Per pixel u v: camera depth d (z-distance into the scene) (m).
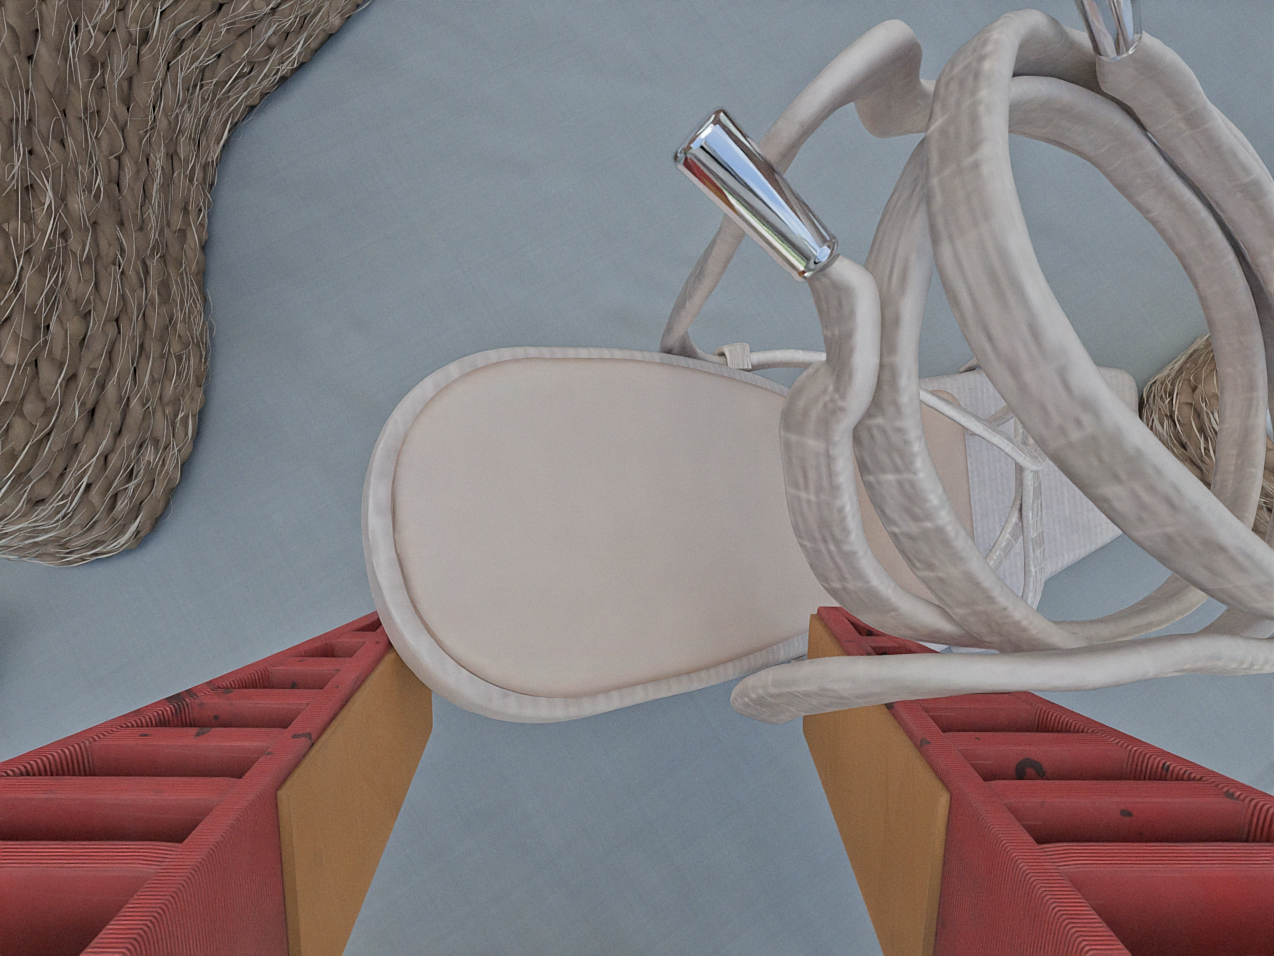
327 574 0.217
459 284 0.237
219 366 0.225
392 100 0.247
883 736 0.084
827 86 0.059
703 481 0.124
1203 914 0.059
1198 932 0.059
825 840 0.216
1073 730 0.081
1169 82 0.081
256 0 0.213
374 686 0.091
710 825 0.214
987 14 0.274
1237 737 0.232
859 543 0.064
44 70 0.157
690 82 0.258
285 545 0.217
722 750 0.218
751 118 0.258
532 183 0.246
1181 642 0.059
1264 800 0.067
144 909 0.051
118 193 0.184
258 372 0.226
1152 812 0.068
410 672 0.106
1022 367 0.051
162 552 0.214
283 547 0.217
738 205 0.055
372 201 0.240
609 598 0.106
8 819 0.065
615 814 0.212
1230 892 0.059
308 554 0.218
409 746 0.106
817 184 0.255
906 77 0.066
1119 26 0.068
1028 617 0.066
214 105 0.223
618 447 0.113
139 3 0.186
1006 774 0.077
